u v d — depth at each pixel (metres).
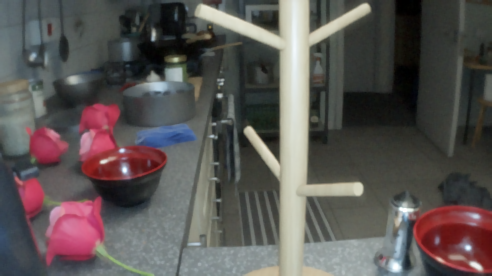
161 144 0.865
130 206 0.612
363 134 3.759
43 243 0.507
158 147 0.862
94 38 1.894
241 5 3.125
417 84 4.563
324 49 3.659
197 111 1.130
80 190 0.669
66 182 0.699
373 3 5.003
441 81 3.243
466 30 3.620
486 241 0.426
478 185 2.638
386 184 2.744
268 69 3.442
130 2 2.578
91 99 1.258
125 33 1.842
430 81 3.497
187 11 2.904
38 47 1.284
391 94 5.303
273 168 0.355
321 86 3.374
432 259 0.364
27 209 0.536
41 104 1.140
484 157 3.126
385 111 4.503
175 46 1.531
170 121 1.015
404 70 7.152
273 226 2.281
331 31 0.310
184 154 0.824
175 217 0.586
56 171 0.747
